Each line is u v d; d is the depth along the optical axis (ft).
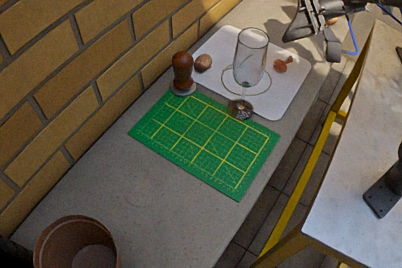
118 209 1.834
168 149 2.053
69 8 1.313
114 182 1.930
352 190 1.925
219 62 2.480
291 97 2.289
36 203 1.833
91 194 1.884
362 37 5.200
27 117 1.443
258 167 1.981
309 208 1.962
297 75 2.415
